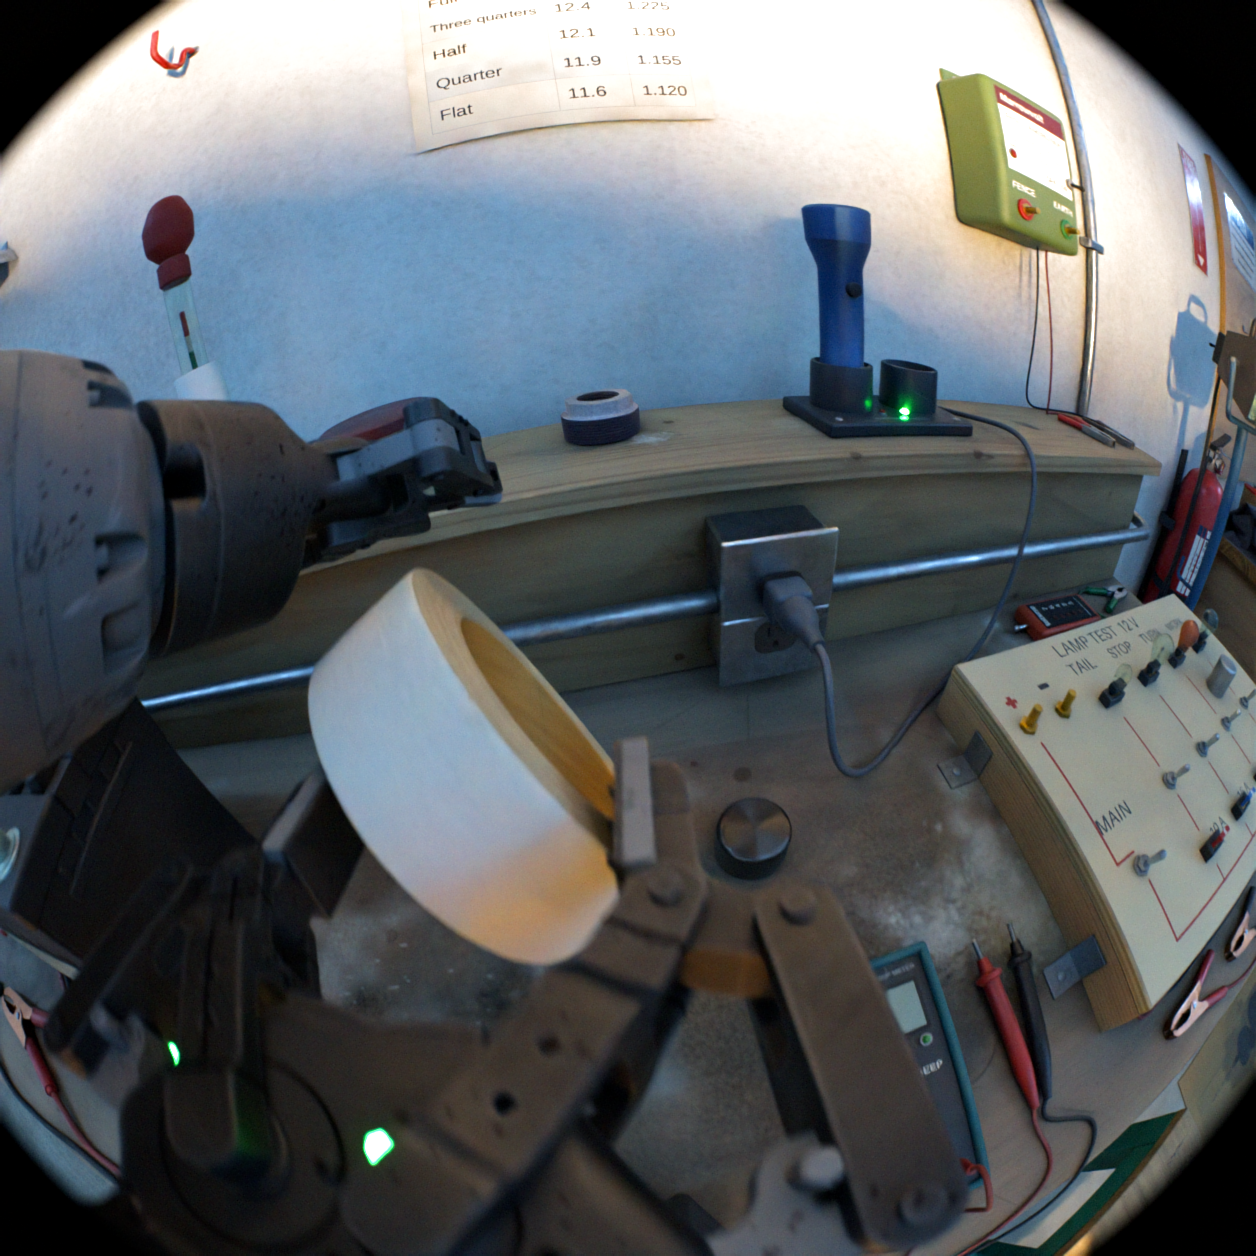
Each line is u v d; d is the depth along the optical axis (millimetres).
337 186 278
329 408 412
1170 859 161
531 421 458
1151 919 142
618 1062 50
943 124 254
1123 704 264
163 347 319
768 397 468
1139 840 183
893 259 374
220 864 74
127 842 183
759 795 339
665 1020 66
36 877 104
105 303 256
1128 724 250
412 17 163
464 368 416
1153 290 327
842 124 277
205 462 94
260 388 381
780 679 421
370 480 144
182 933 201
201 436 93
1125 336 395
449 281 363
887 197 328
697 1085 196
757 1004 66
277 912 75
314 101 207
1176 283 300
